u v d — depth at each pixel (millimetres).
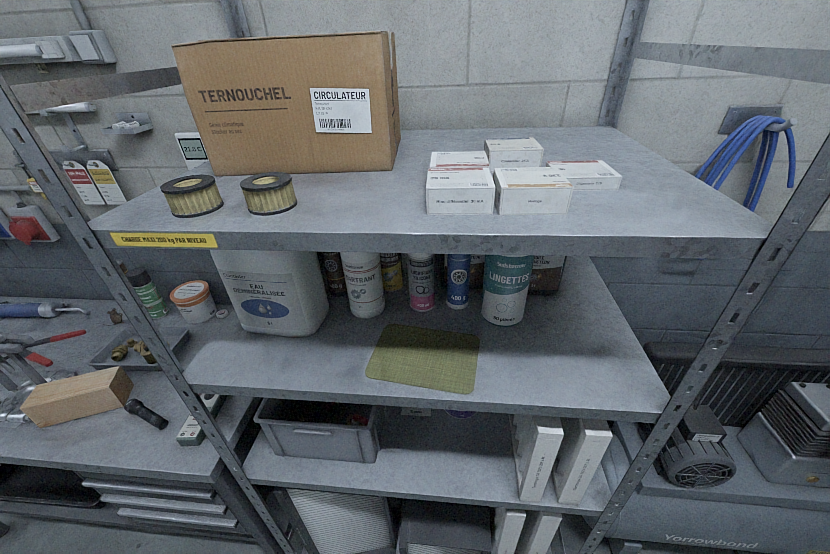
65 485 1505
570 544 1412
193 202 519
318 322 799
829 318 1171
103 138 1074
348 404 1081
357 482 894
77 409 982
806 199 378
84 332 1300
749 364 1085
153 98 991
